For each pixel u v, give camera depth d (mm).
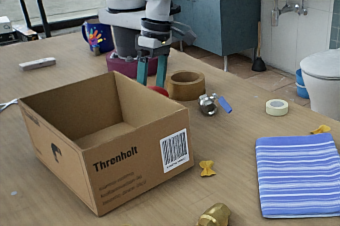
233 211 651
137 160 653
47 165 746
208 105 926
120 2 1058
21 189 694
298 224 627
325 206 649
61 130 802
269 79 3277
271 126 902
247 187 707
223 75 1166
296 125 908
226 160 780
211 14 3186
